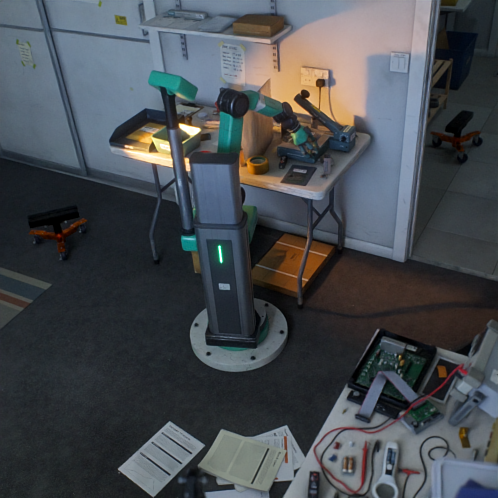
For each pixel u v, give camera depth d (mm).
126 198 4180
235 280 2631
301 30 2963
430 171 4191
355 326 3058
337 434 1676
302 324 3094
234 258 2561
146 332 3125
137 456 2542
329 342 2983
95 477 2477
